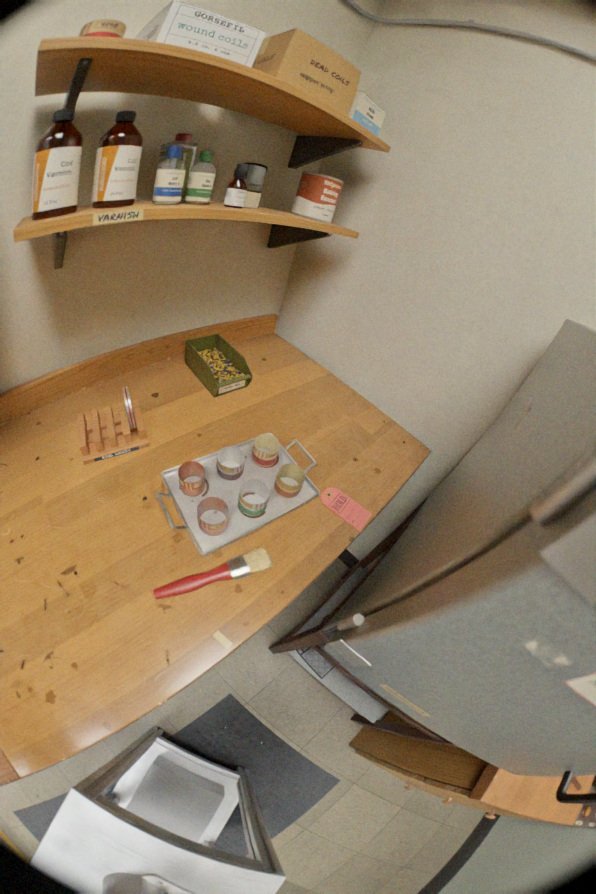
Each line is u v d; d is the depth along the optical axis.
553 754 0.113
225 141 0.432
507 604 0.124
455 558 0.215
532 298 0.482
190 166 0.354
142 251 0.512
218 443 0.600
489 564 0.155
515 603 0.120
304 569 0.460
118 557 0.372
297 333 1.002
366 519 0.564
